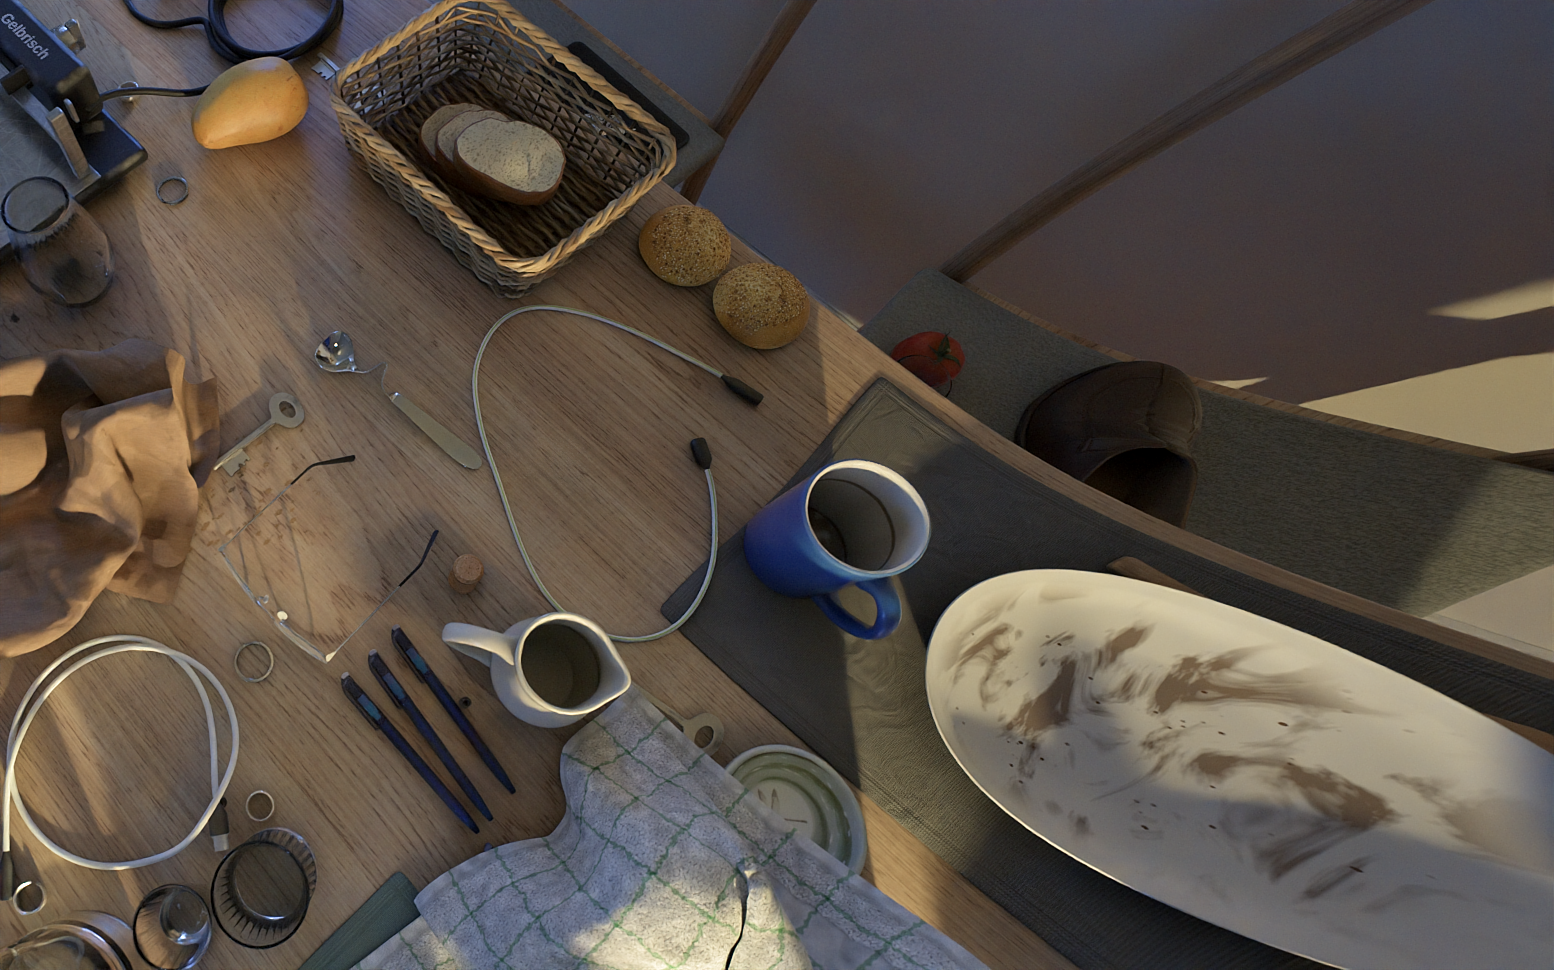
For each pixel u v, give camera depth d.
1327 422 0.917
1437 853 0.536
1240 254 1.041
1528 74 0.920
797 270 1.437
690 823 0.471
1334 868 0.533
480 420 0.653
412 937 0.534
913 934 0.450
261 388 0.679
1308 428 0.913
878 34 1.091
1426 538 0.878
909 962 0.439
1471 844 0.537
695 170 1.077
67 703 0.604
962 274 0.994
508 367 0.671
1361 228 1.000
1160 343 1.130
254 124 0.720
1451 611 1.231
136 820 0.574
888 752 0.557
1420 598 0.863
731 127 1.086
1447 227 0.985
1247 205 1.014
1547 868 0.533
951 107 1.087
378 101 0.731
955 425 0.633
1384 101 0.945
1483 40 0.914
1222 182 1.009
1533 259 0.986
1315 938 0.516
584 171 0.723
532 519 0.628
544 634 0.584
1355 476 0.897
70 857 0.565
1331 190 0.988
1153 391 0.890
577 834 0.520
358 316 0.695
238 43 0.801
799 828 0.540
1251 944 0.529
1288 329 1.071
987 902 0.532
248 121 0.717
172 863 0.564
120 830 0.573
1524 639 1.228
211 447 0.656
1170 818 0.539
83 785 0.584
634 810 0.485
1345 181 0.982
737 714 0.574
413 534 0.630
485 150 0.675
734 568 0.605
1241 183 1.005
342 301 0.701
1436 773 0.546
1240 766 0.548
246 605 0.619
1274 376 1.107
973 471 0.618
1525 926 0.525
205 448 0.657
